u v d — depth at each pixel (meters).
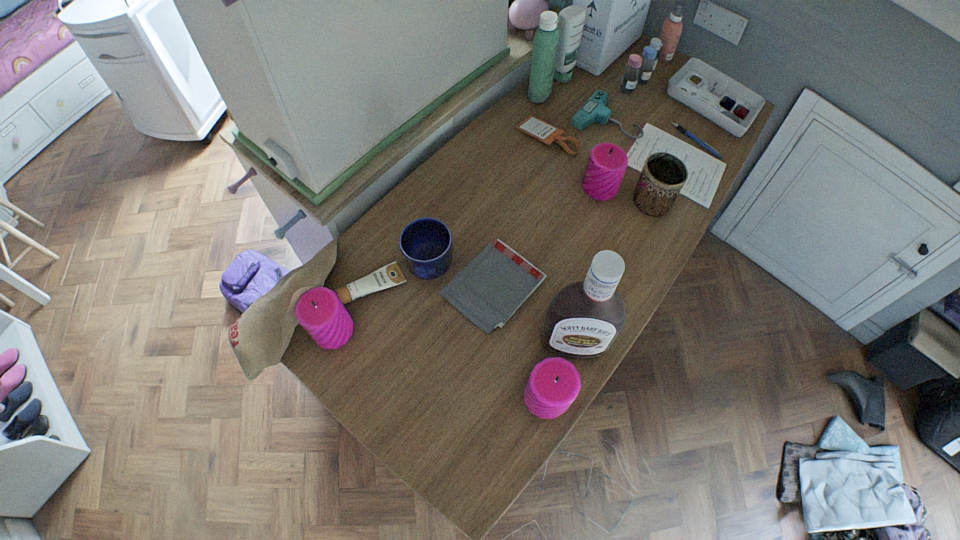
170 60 1.594
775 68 1.116
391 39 0.736
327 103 0.715
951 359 1.173
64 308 1.595
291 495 1.297
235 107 0.809
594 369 0.736
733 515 1.241
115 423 1.379
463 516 0.632
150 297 1.620
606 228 0.863
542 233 0.858
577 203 0.890
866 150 1.051
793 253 1.492
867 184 1.112
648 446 1.362
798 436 1.345
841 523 1.090
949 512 1.157
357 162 0.865
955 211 0.942
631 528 1.245
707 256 1.684
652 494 1.291
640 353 1.510
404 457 0.674
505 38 1.002
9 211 1.755
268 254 1.705
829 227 1.308
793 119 1.166
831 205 1.252
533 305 0.791
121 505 1.244
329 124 0.748
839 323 1.523
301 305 0.696
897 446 1.281
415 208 0.887
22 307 1.595
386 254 0.840
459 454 0.676
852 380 1.349
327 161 0.800
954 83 0.774
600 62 1.035
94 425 1.370
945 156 0.895
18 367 1.328
